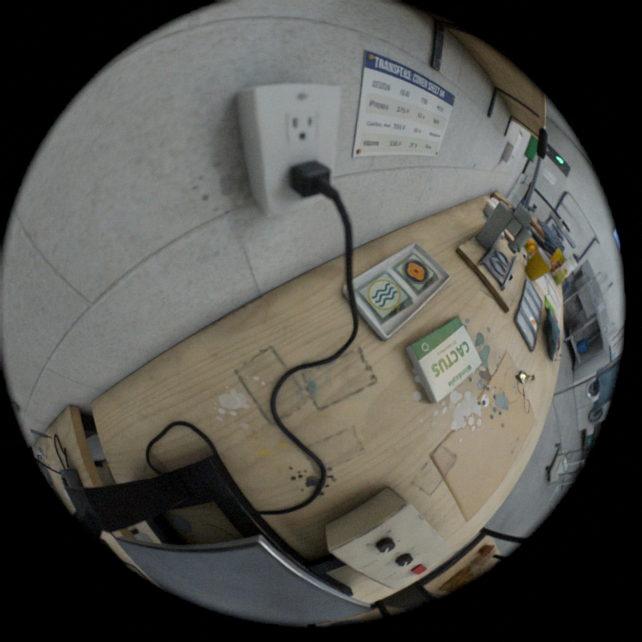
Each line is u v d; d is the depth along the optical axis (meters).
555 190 0.599
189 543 0.104
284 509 0.173
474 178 0.435
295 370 0.267
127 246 0.127
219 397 0.249
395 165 0.245
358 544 0.099
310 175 0.124
